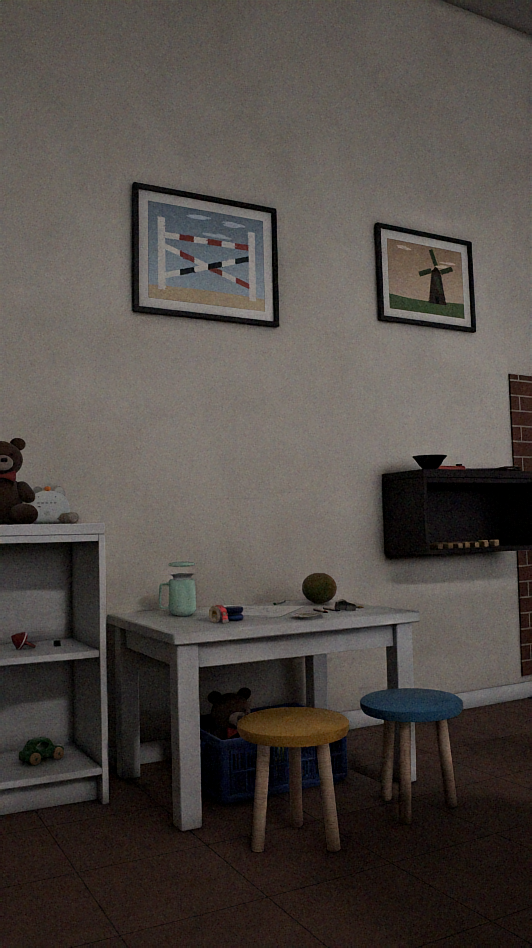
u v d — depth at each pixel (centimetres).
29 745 210.6
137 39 260.1
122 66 256.8
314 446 280.5
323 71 295.5
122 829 187.6
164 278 257.1
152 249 255.9
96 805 204.7
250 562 265.1
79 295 244.3
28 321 236.2
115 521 244.3
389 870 161.3
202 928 139.0
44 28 245.1
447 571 304.8
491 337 325.5
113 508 244.3
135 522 247.3
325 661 261.1
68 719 232.1
